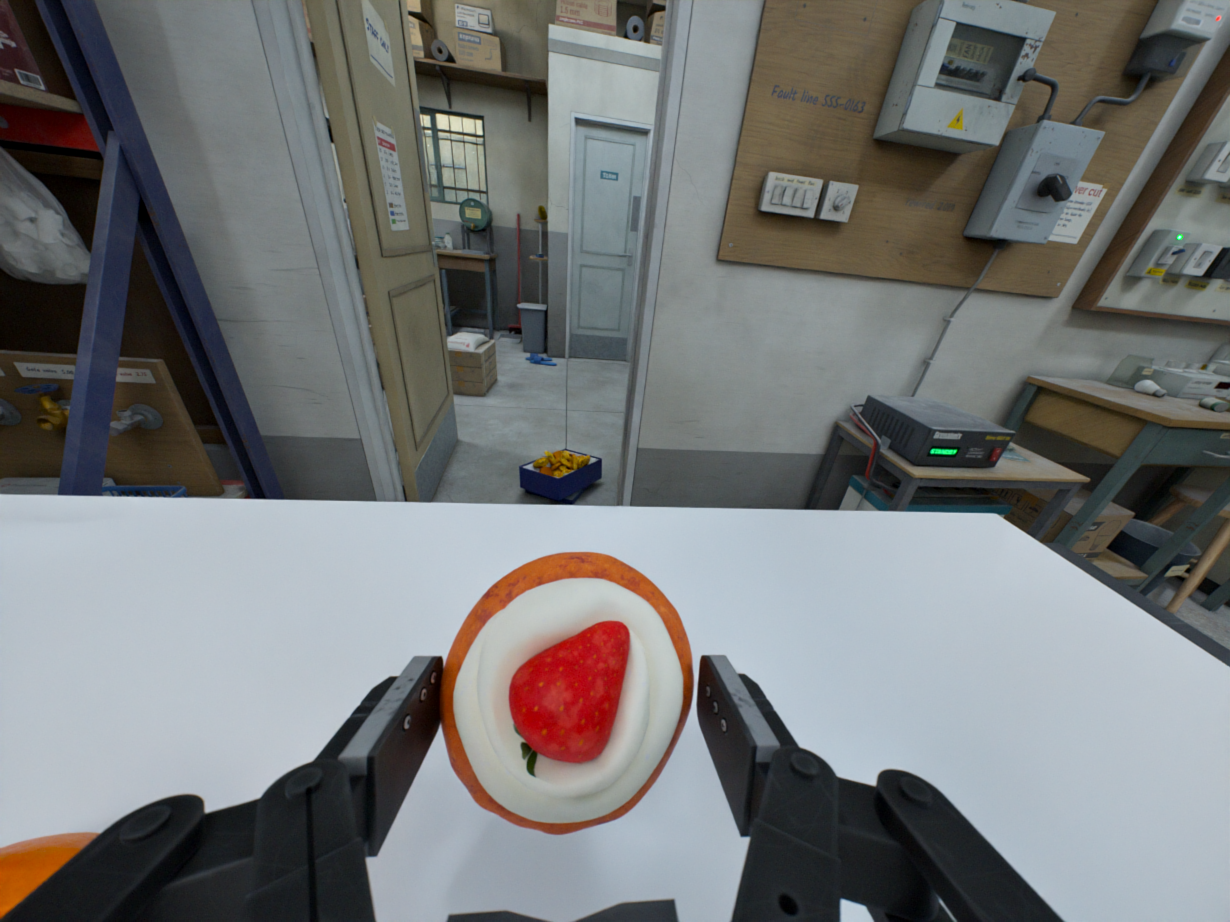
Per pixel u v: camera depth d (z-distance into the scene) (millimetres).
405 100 1505
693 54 954
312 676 227
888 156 1095
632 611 111
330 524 339
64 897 52
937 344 1382
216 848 63
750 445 1520
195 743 194
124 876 55
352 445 1326
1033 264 1294
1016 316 1393
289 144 944
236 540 312
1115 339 1488
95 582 266
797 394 1437
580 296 4031
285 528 329
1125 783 221
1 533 295
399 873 162
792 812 69
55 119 727
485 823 179
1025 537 430
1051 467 1315
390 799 85
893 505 1244
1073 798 212
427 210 1786
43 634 233
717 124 1026
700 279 1205
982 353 1448
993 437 1188
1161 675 288
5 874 109
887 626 302
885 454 1274
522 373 3666
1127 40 1033
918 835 67
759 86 987
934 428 1147
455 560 317
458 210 4484
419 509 368
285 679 224
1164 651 308
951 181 1144
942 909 73
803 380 1413
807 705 242
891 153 1092
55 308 1092
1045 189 1079
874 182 1122
